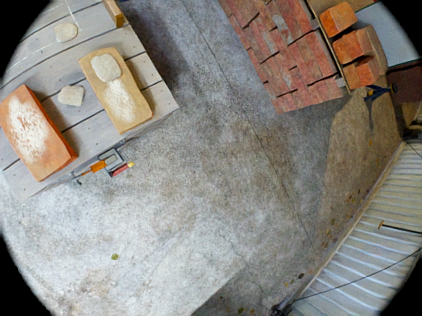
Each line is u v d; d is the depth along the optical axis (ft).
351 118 6.093
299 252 5.079
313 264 5.328
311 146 5.256
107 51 1.770
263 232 4.575
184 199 3.798
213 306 4.034
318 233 5.390
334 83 3.218
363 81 2.790
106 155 2.116
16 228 2.619
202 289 3.934
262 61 4.220
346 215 5.955
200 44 3.950
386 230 5.152
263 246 4.576
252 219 4.447
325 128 5.513
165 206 3.647
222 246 4.130
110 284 3.215
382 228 5.289
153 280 3.530
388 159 7.245
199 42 3.941
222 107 4.149
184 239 3.791
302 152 5.110
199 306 3.902
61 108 1.781
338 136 5.772
